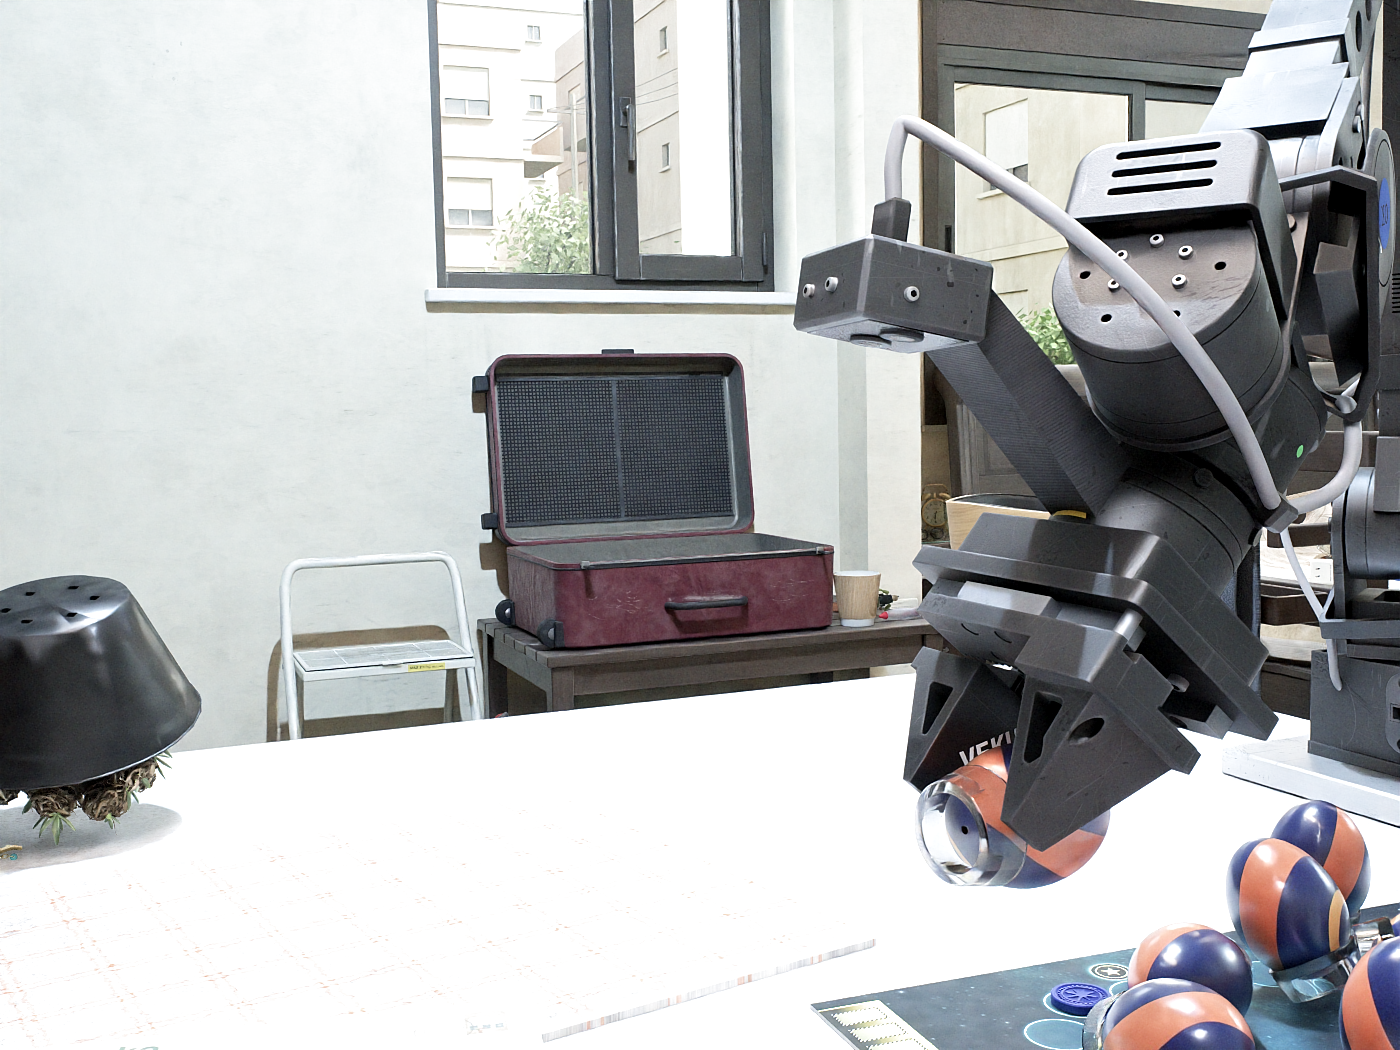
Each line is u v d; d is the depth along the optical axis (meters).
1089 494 0.437
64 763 0.810
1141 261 0.412
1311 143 0.478
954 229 4.683
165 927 0.692
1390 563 0.848
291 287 3.135
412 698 3.296
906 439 3.562
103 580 0.878
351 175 3.166
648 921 0.687
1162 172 0.435
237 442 3.115
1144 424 0.425
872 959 0.644
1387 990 0.473
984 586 0.447
